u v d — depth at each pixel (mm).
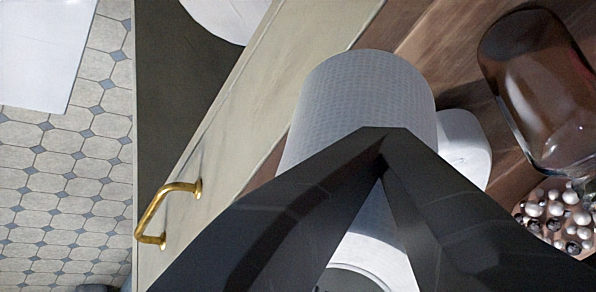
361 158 102
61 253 1999
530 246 67
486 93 307
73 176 1670
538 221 385
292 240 75
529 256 66
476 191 82
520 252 66
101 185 1731
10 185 1648
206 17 731
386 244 105
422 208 84
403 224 94
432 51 271
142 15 913
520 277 63
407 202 90
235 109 476
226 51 975
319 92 151
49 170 1627
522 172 386
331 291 134
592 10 272
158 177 740
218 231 70
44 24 429
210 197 492
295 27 403
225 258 66
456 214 78
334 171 91
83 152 1593
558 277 63
